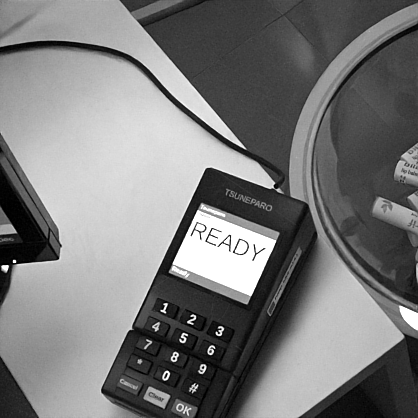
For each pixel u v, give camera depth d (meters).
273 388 0.811
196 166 0.901
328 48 2.130
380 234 1.948
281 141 2.065
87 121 0.940
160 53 0.955
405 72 2.074
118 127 0.932
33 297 0.881
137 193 0.902
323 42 2.137
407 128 2.025
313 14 2.169
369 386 0.961
